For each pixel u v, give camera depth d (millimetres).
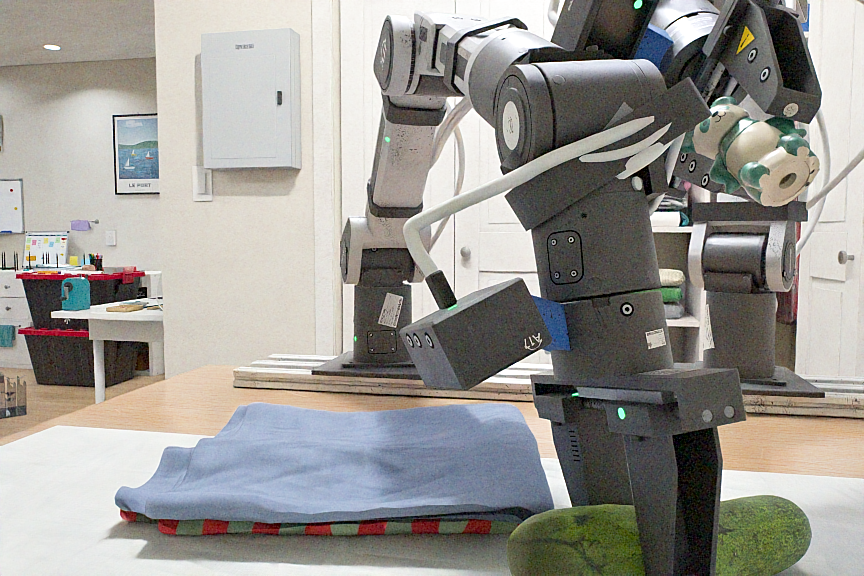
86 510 434
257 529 389
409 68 532
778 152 325
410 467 442
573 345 317
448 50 458
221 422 640
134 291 4817
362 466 443
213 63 2131
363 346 776
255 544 387
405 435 540
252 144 2123
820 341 1824
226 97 2130
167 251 2302
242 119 2124
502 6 2061
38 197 5615
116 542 389
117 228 5481
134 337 2694
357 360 784
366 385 758
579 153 311
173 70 2250
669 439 276
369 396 743
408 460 448
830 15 1786
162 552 377
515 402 718
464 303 295
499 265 2115
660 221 2333
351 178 2195
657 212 2347
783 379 689
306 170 2178
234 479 429
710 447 285
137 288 4846
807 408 665
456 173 2123
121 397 738
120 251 5490
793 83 358
